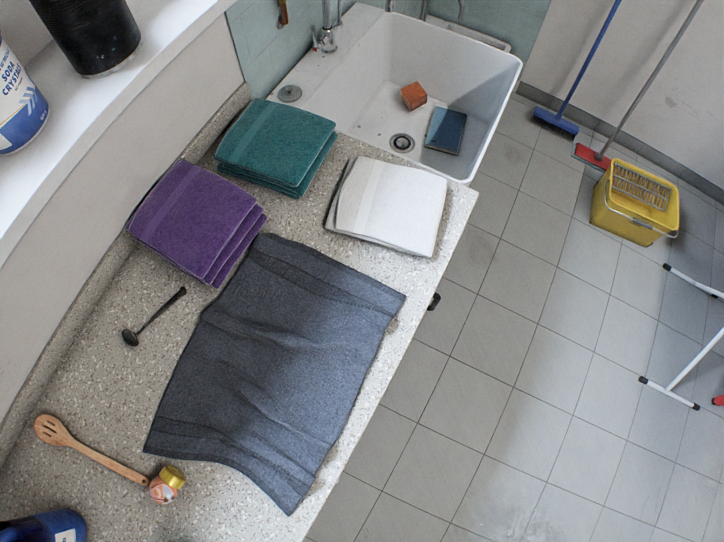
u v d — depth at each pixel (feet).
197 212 2.537
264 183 2.981
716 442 4.845
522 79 6.998
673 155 6.382
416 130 4.700
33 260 2.067
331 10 3.871
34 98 1.257
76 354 2.563
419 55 4.433
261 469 2.295
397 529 4.651
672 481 4.685
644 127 6.310
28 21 1.414
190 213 2.535
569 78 6.416
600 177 6.628
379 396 2.488
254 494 2.256
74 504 2.172
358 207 2.849
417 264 2.815
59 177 1.311
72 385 2.479
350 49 3.842
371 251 2.852
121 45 1.382
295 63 3.806
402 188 2.896
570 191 6.504
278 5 3.068
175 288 2.754
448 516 4.700
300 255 2.820
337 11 3.618
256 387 2.426
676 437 4.928
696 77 4.961
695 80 5.011
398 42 4.411
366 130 4.698
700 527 4.376
